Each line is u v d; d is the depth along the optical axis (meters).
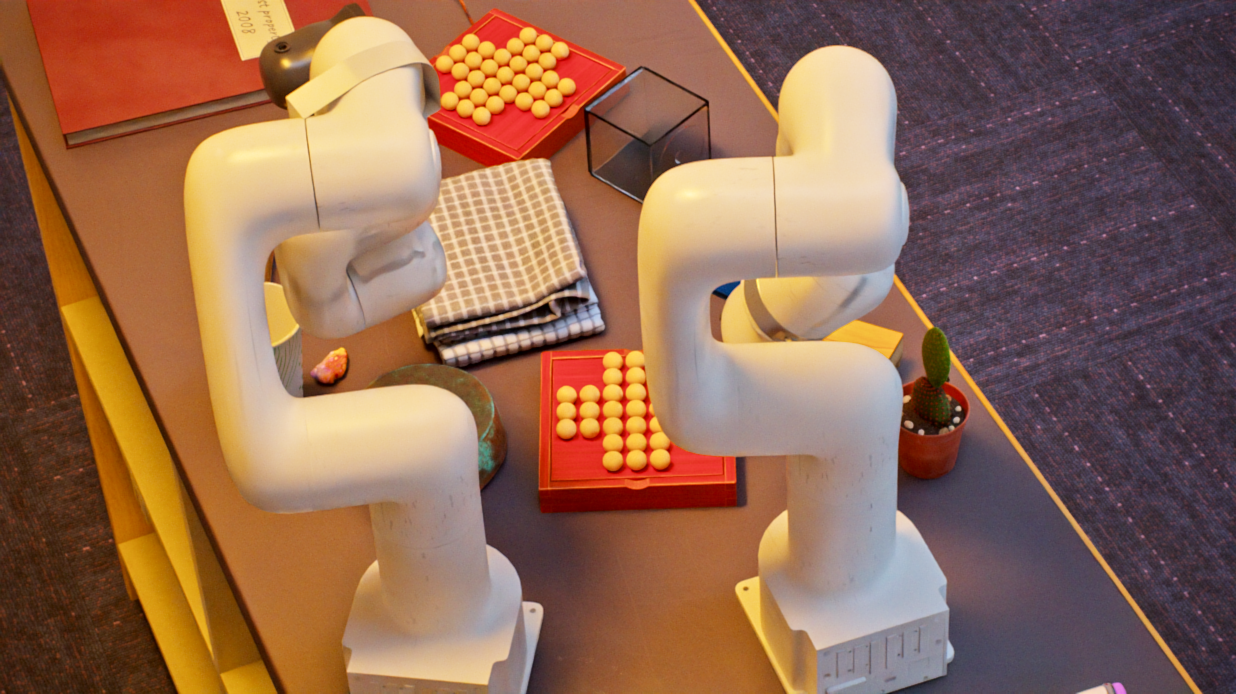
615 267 2.687
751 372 2.185
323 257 2.275
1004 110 4.191
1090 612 2.382
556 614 2.409
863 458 2.205
